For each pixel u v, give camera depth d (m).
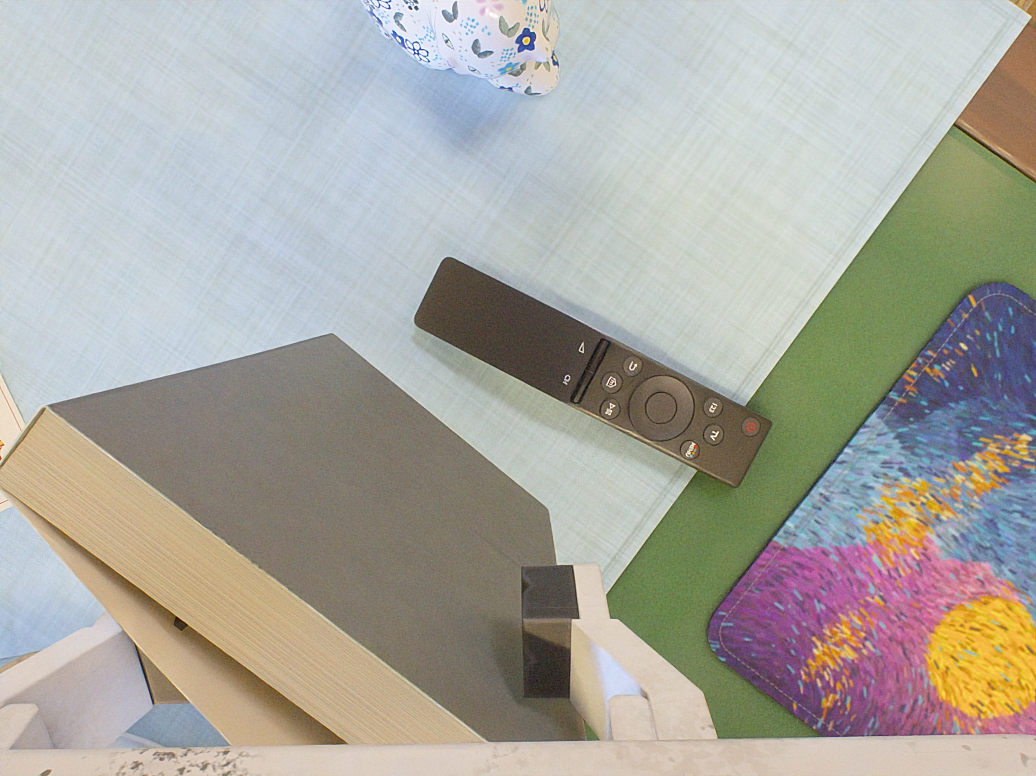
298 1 0.328
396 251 0.334
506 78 0.308
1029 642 0.330
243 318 0.340
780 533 0.332
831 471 0.329
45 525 0.106
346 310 0.337
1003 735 0.085
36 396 0.347
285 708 0.127
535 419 0.336
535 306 0.313
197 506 0.107
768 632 0.336
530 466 0.337
